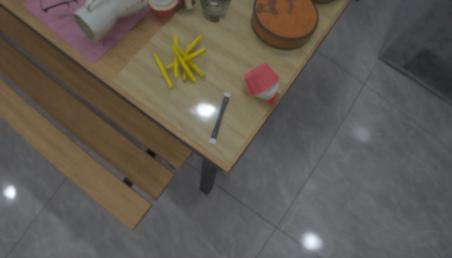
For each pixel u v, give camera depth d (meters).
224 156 0.692
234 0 0.809
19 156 1.391
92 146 0.989
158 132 1.019
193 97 0.724
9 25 1.091
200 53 0.714
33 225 1.311
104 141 0.997
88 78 1.053
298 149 1.504
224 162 0.688
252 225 1.391
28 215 1.321
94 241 1.318
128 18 0.771
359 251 1.389
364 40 1.714
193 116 0.712
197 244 1.351
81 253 1.298
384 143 1.548
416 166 1.527
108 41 0.749
